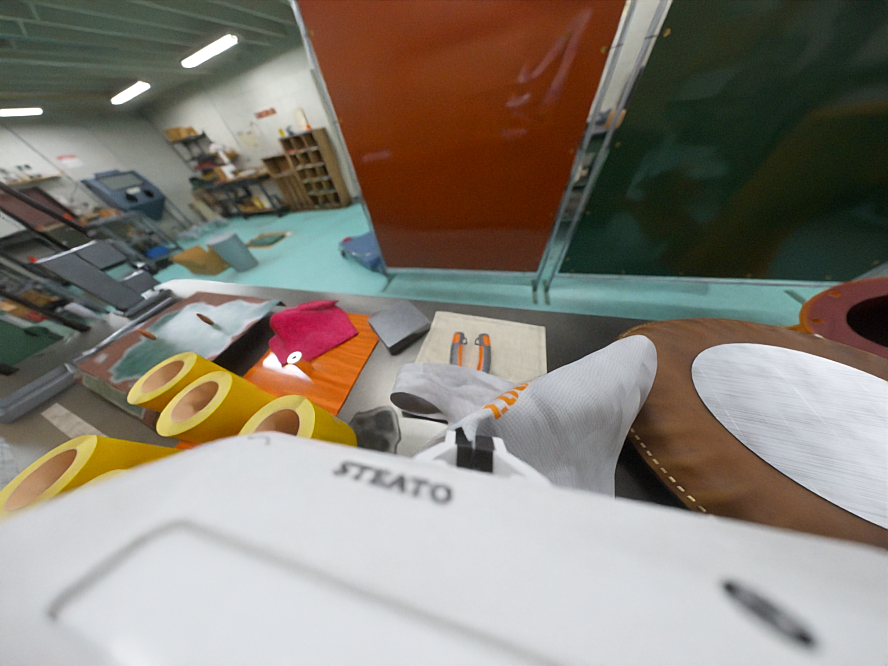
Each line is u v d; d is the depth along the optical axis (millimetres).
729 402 191
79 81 2944
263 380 379
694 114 826
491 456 92
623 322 340
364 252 2349
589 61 808
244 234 4470
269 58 3312
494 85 928
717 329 243
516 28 803
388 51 948
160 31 2430
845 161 802
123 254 658
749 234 1039
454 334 347
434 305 450
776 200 929
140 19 2084
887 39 624
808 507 142
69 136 3969
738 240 1069
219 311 500
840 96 710
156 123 4791
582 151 994
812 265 1054
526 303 1598
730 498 156
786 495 148
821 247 996
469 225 1438
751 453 166
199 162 5223
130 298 681
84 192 4183
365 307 487
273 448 71
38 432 387
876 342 676
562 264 1444
